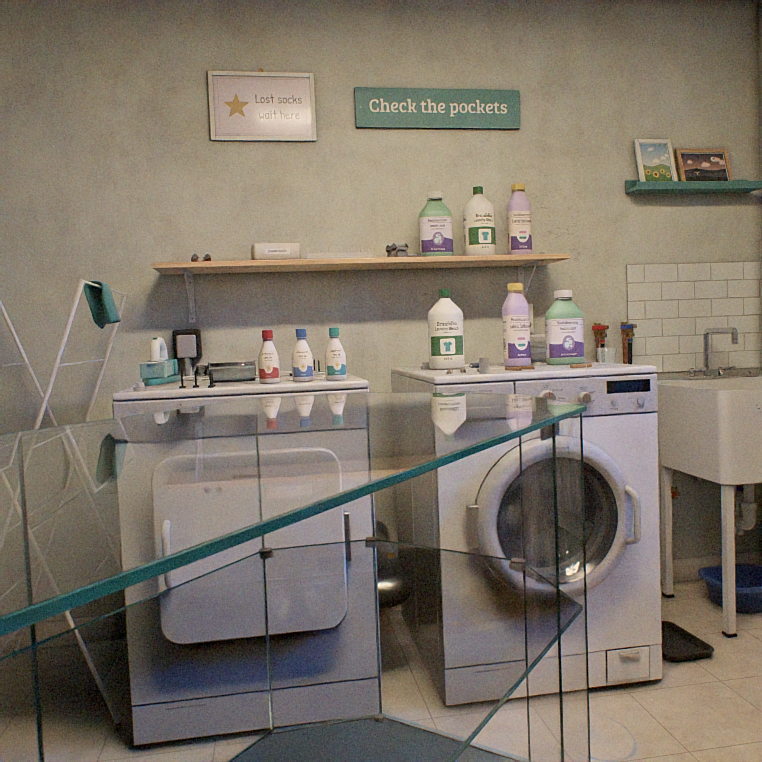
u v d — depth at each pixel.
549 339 2.352
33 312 2.529
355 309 2.719
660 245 2.913
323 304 2.698
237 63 2.604
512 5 2.763
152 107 2.563
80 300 2.553
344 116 2.677
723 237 2.958
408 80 2.710
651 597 2.112
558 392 2.029
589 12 2.816
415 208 2.738
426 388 2.063
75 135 2.524
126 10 2.532
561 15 2.797
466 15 2.735
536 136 2.804
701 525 3.005
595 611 2.085
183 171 2.591
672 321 2.931
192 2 2.568
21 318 2.524
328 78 2.660
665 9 2.868
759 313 2.995
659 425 2.758
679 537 2.990
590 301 2.874
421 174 2.736
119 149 2.551
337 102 2.670
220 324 2.638
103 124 2.538
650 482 2.094
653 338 2.920
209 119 2.597
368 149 2.698
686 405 2.563
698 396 2.485
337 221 2.691
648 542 2.102
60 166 2.521
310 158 2.664
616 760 1.773
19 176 2.501
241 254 2.639
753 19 2.933
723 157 2.920
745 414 2.374
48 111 2.506
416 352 2.766
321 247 2.686
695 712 1.977
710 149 2.913
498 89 2.770
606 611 2.091
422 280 2.756
